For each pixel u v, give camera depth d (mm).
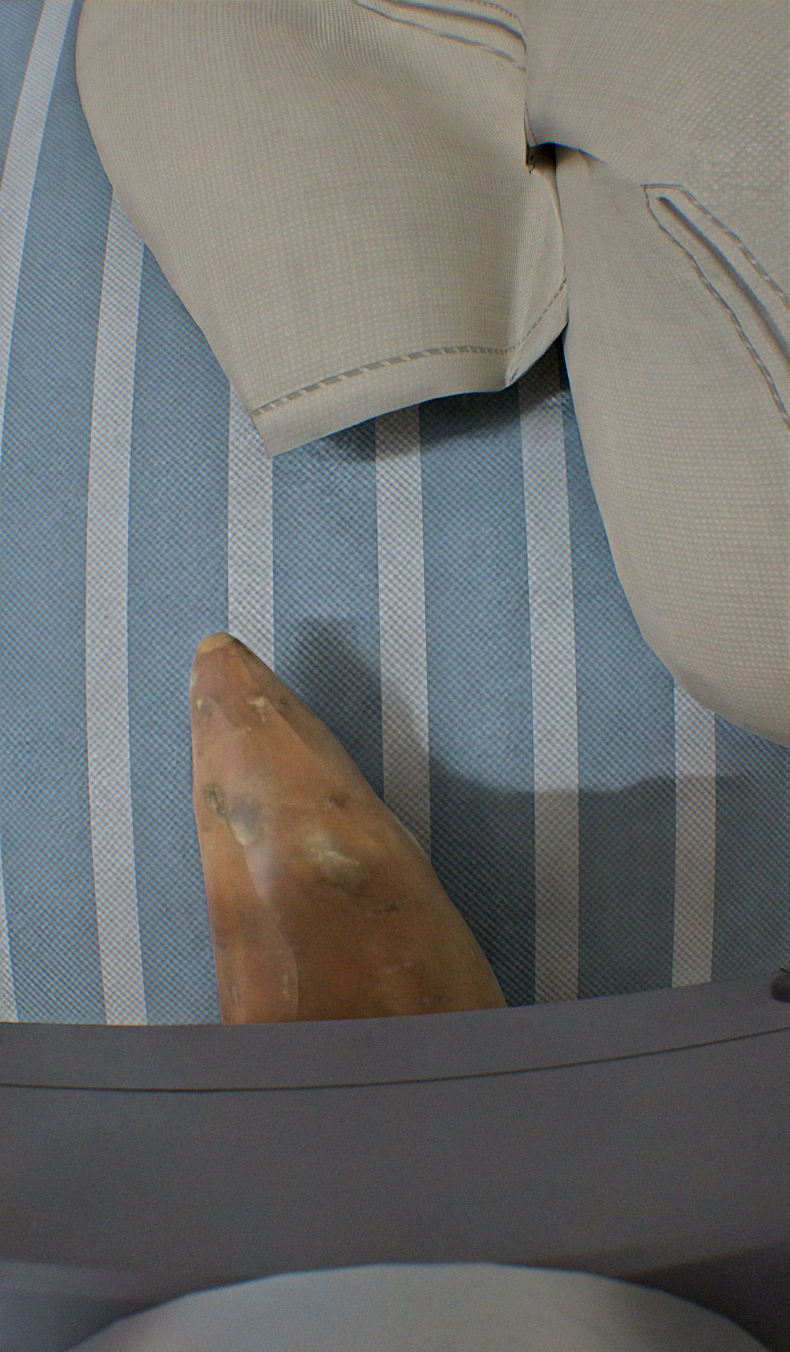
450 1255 53
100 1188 62
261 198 136
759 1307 50
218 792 142
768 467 126
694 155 98
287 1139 72
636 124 103
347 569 177
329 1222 58
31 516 175
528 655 178
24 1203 59
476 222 148
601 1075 82
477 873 177
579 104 112
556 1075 83
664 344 125
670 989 105
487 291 150
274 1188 63
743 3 86
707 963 178
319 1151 70
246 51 142
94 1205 59
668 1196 57
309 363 140
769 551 130
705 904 178
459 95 168
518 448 178
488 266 150
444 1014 104
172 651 175
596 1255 51
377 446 177
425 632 177
